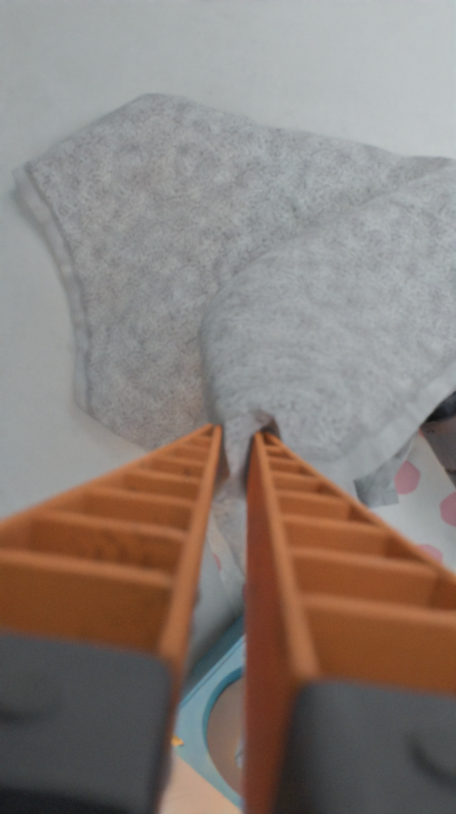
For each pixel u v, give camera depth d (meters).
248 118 0.284
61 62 0.317
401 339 0.226
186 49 0.304
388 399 0.180
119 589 0.053
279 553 0.063
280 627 0.050
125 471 0.089
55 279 0.335
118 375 0.312
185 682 0.057
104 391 0.316
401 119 0.290
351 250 0.239
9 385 0.350
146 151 0.288
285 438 0.138
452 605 0.062
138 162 0.292
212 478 0.092
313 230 0.246
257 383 0.153
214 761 0.310
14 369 0.348
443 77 0.284
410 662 0.053
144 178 0.295
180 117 0.281
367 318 0.222
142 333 0.304
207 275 0.290
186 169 0.286
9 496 0.361
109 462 0.346
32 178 0.303
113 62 0.312
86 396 0.321
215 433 0.132
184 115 0.281
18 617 0.054
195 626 0.066
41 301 0.339
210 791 0.365
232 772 0.309
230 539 0.159
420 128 0.289
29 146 0.327
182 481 0.089
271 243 0.286
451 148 0.288
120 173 0.297
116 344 0.314
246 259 0.286
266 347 0.175
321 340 0.187
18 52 0.320
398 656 0.053
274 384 0.151
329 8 0.289
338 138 0.296
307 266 0.226
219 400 0.156
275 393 0.138
